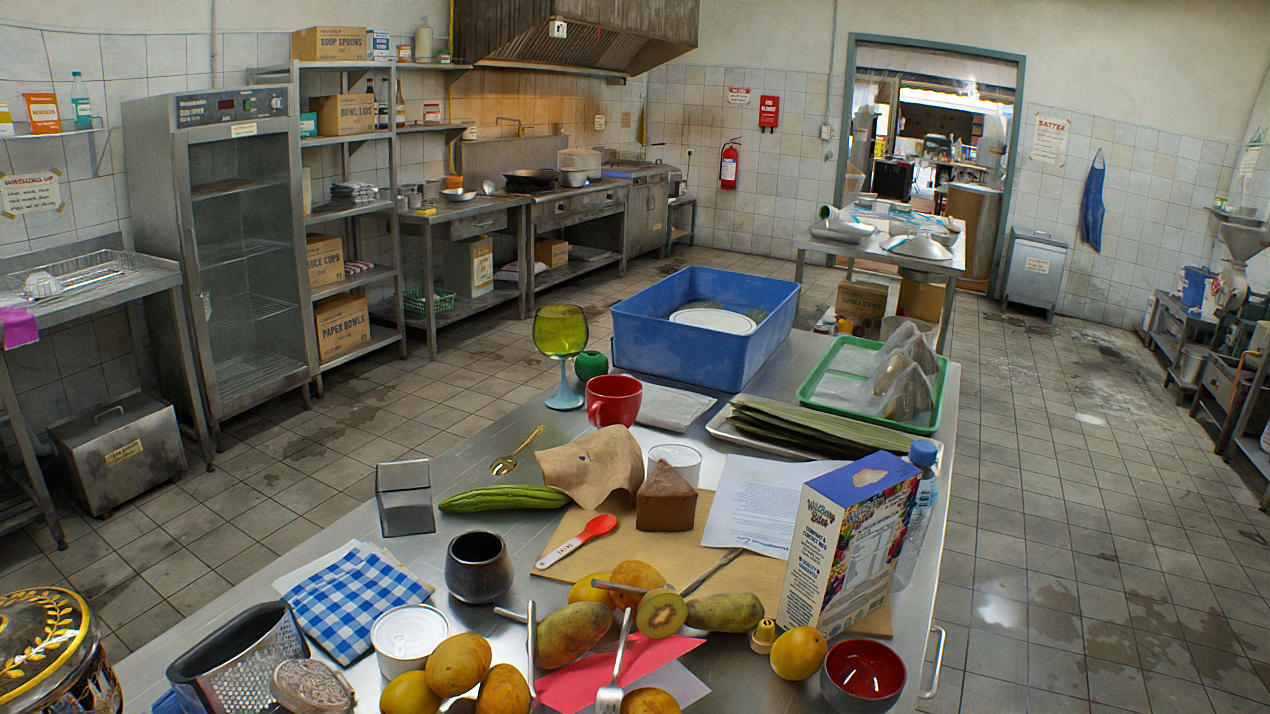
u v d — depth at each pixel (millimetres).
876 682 664
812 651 656
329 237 3115
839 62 5520
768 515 984
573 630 666
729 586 834
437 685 577
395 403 3125
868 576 740
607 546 902
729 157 6124
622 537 923
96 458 1978
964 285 5959
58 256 2087
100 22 2033
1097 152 4693
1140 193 4639
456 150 4216
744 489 1054
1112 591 1951
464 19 3821
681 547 907
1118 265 4925
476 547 829
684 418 1272
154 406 2276
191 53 2431
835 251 2967
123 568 1827
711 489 1055
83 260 2190
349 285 3148
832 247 2968
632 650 696
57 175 2050
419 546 881
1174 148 4372
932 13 4989
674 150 6521
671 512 923
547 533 929
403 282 4100
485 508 959
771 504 1012
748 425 1230
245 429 2785
